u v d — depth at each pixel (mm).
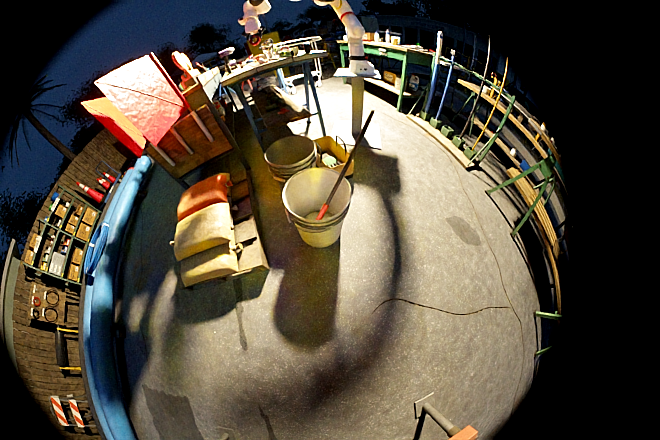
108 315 1038
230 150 1163
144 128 473
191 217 882
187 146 960
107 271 1204
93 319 868
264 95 1554
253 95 1684
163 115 558
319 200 911
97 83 173
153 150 894
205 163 1202
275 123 1097
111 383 663
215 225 800
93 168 2618
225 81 667
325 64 1860
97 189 2805
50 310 874
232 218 1005
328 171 682
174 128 821
